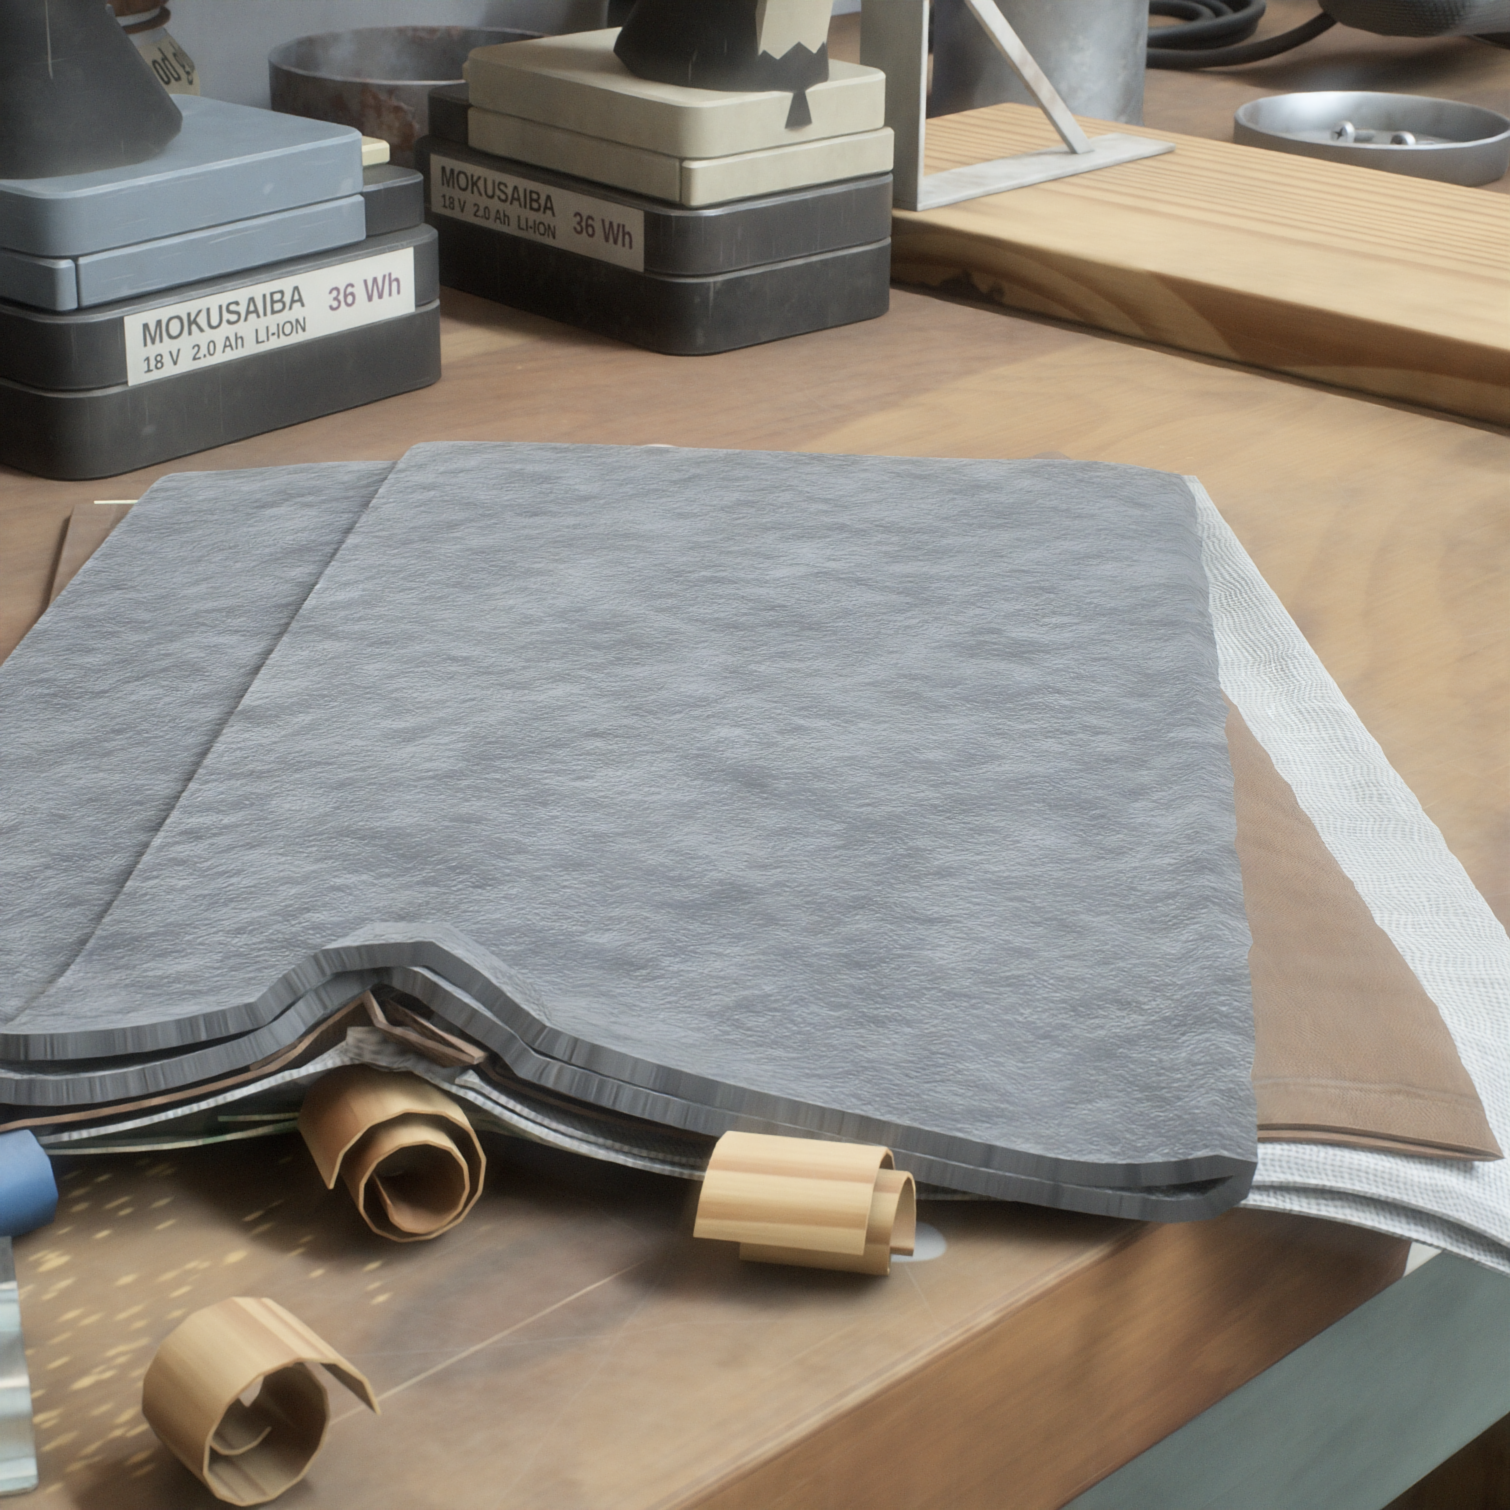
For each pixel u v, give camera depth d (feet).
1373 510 2.238
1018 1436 1.316
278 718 1.739
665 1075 1.323
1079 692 1.782
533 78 2.641
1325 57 3.859
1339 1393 1.770
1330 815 1.709
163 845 1.594
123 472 2.272
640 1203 1.354
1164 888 1.537
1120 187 2.895
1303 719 1.829
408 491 2.098
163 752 1.736
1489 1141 1.410
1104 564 1.980
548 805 1.623
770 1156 1.283
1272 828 1.670
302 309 2.364
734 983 1.441
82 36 2.233
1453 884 1.637
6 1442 1.162
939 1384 1.262
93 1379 1.223
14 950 1.513
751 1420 1.207
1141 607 1.909
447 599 1.905
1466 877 1.652
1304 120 3.399
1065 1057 1.388
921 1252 1.320
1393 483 2.297
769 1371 1.238
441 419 2.411
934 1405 1.264
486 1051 1.340
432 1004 1.327
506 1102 1.328
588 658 1.817
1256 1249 1.419
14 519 2.179
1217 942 1.467
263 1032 1.334
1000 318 2.707
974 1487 1.302
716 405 2.455
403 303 2.443
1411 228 2.762
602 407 2.446
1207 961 1.449
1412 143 3.252
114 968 1.467
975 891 1.535
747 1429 1.202
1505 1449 4.347
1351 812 1.714
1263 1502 1.739
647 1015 1.404
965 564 1.977
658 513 2.061
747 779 1.658
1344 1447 1.792
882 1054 1.382
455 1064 1.311
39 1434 1.193
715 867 1.557
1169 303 2.613
